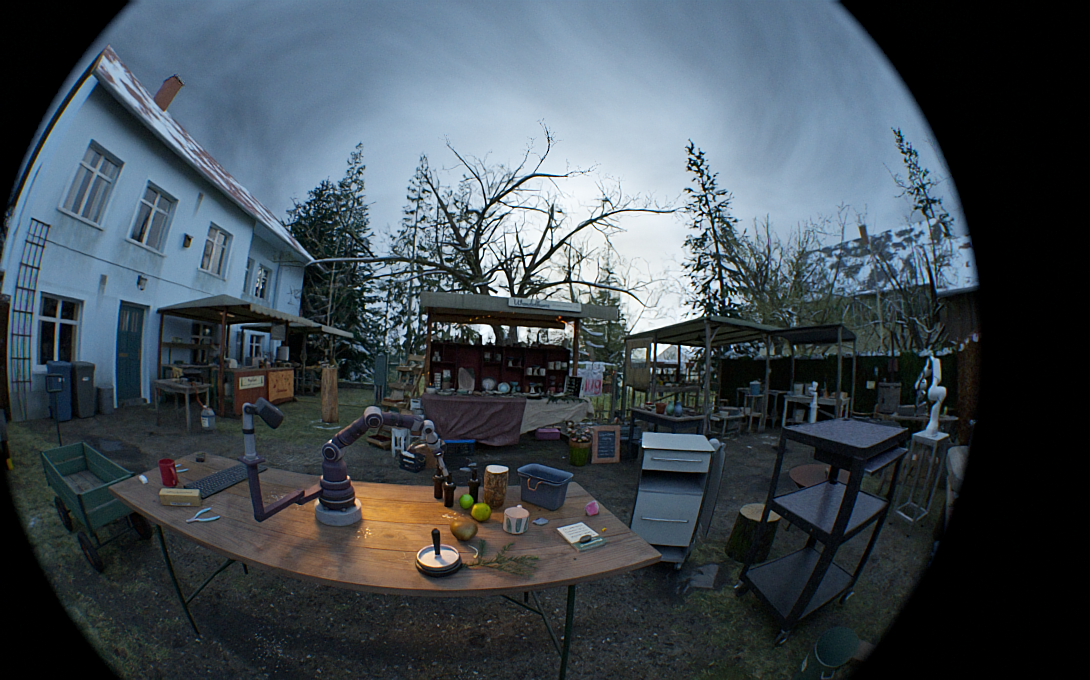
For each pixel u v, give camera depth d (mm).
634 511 1545
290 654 639
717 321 4225
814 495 807
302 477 1162
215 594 780
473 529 842
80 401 1582
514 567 711
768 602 628
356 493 1111
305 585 1163
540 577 660
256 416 4761
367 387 11046
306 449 3545
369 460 3518
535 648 918
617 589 1305
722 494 2312
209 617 604
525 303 3746
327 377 5228
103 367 2393
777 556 1081
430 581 629
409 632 993
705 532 1333
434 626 1060
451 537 866
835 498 677
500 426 4171
